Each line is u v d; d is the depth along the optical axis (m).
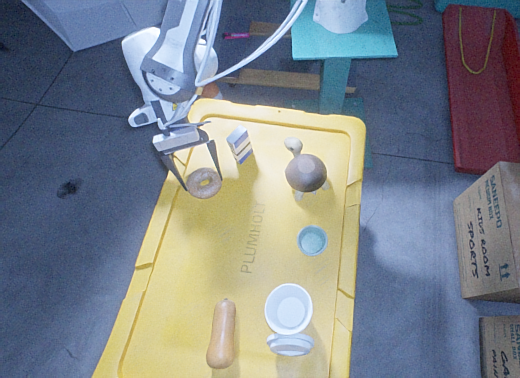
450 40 2.045
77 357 1.274
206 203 0.824
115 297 1.363
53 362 1.271
